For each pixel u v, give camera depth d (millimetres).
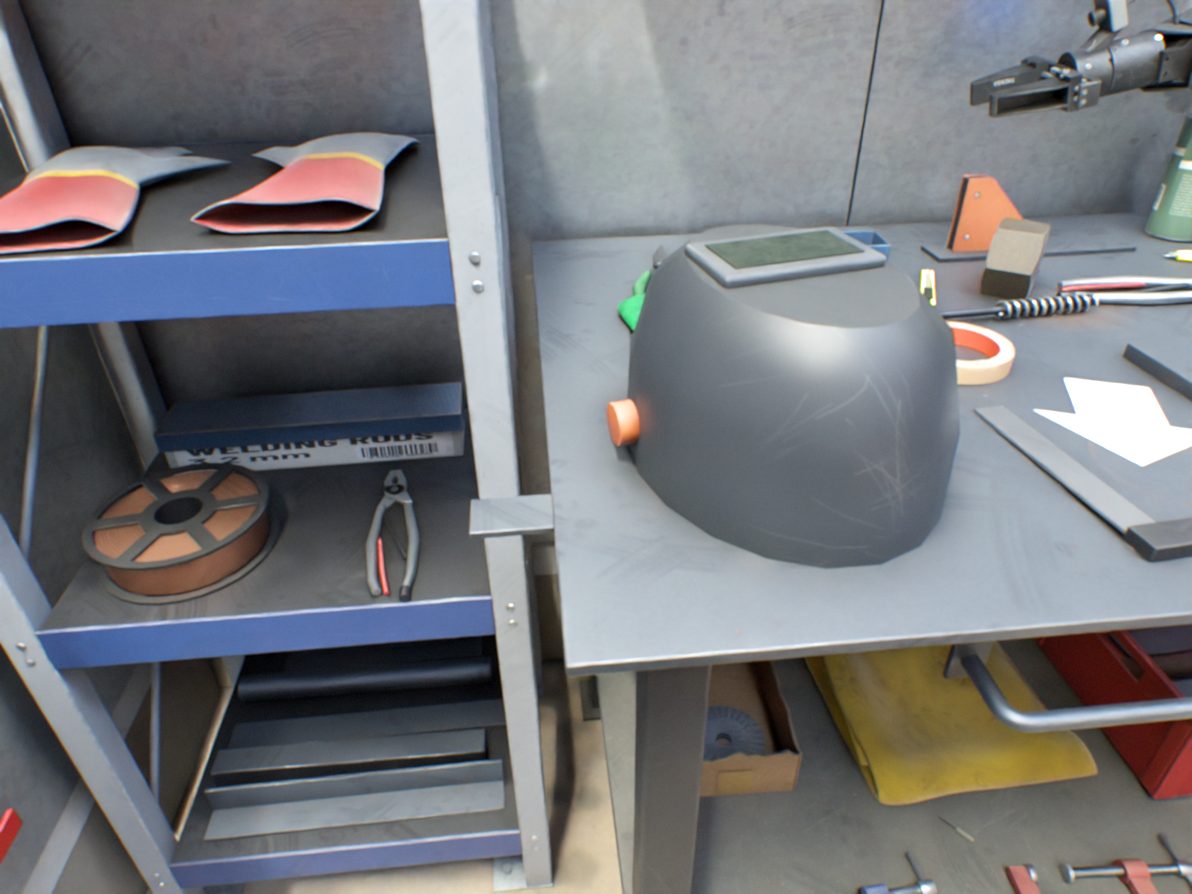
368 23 937
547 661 1573
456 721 1269
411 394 1115
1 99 896
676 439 542
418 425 1073
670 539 545
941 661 1241
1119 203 1148
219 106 970
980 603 488
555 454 636
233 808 1150
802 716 1183
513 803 1154
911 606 487
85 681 920
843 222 1125
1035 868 987
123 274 640
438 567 914
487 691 1326
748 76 1007
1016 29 1007
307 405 1094
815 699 1208
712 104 1022
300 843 1109
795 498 496
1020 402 692
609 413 610
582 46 971
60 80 939
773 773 1060
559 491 594
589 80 993
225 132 986
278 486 1055
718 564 522
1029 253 841
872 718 1125
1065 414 671
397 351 1169
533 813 1094
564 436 658
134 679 1196
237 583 897
